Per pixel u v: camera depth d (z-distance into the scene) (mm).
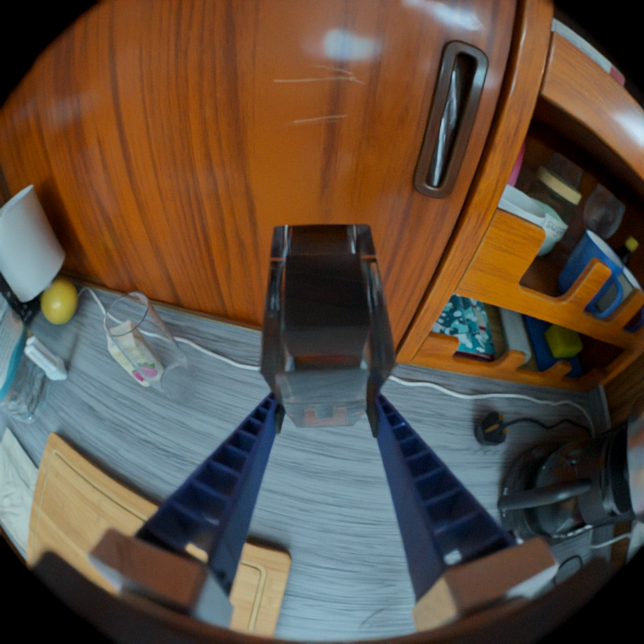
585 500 126
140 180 222
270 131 175
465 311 416
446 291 257
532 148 311
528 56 71
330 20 95
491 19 62
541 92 90
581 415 322
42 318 359
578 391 355
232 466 73
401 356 364
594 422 302
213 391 332
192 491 53
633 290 171
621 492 93
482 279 235
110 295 418
